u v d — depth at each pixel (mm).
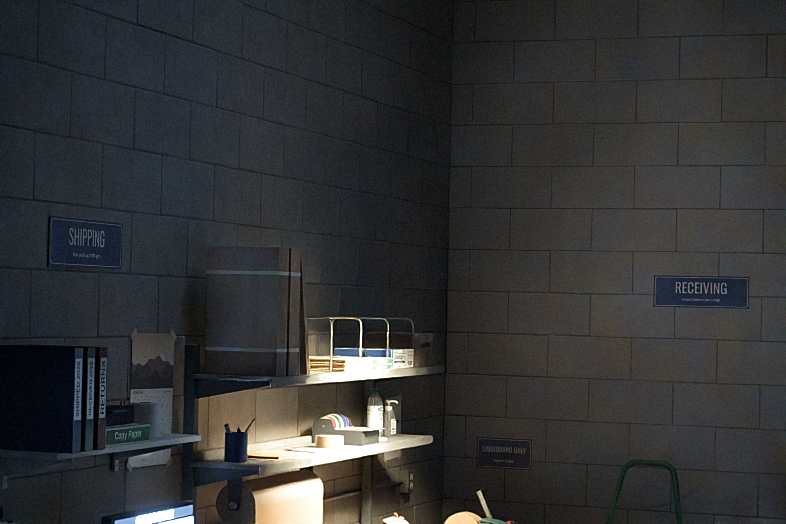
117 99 5884
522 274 8905
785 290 8469
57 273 5551
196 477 6301
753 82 8545
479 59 9010
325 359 6835
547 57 8892
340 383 7727
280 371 6286
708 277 8587
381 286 8172
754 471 8495
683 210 8642
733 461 8529
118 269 5895
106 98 5817
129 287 5977
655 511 8650
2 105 5248
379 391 8168
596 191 8790
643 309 8695
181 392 6338
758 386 8499
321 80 7483
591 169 8801
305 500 6704
